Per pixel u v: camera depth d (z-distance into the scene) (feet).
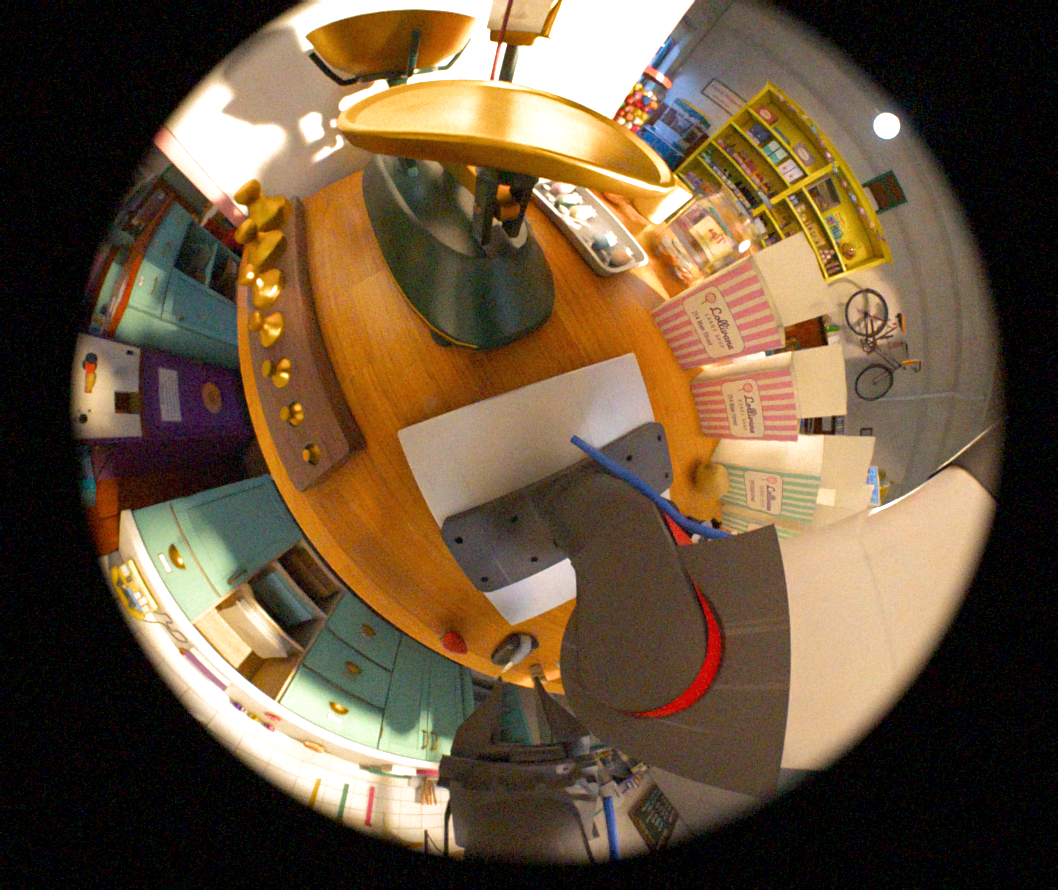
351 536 0.339
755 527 0.591
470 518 0.368
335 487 0.343
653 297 0.702
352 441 0.328
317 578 1.533
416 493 0.413
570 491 0.384
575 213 0.573
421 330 0.444
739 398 0.534
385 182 0.242
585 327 0.583
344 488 0.352
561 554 0.419
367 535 0.356
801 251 0.196
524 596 0.411
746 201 3.654
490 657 0.393
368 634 1.445
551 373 0.538
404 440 0.370
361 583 0.320
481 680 2.220
